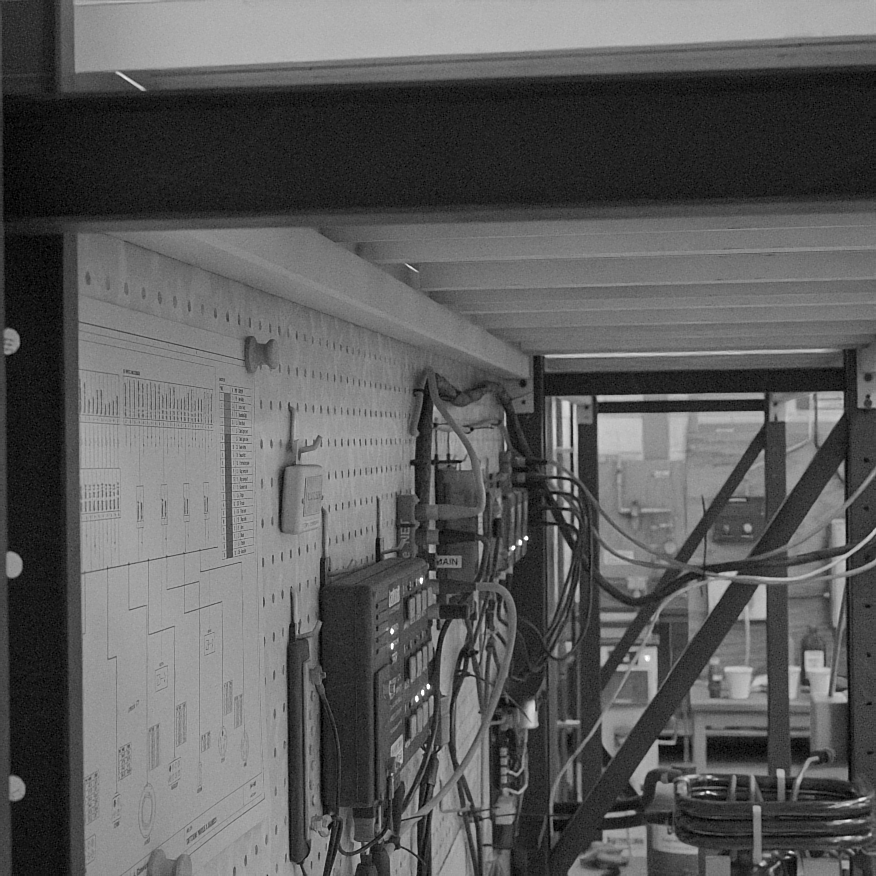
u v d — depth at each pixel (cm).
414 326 137.8
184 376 84.7
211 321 90.3
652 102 48.7
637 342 236.2
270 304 103.9
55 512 53.4
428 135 49.4
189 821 84.6
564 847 256.1
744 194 48.4
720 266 136.4
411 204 49.5
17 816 53.6
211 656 88.8
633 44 53.8
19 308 53.6
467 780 202.2
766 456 452.7
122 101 48.8
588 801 255.6
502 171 49.2
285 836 106.2
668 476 941.4
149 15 56.3
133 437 76.3
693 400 460.6
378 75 66.8
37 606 53.5
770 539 251.4
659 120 48.7
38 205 50.7
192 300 86.7
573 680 461.3
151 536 78.8
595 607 459.7
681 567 248.8
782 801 224.9
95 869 70.7
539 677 244.4
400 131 49.5
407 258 117.5
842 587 619.8
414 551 151.3
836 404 929.0
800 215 101.3
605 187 48.9
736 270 136.3
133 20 56.4
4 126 50.8
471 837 196.6
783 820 224.0
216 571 90.0
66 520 51.9
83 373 69.9
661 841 424.0
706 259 136.4
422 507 151.7
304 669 107.7
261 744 98.7
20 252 53.6
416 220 48.8
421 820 157.9
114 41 56.5
